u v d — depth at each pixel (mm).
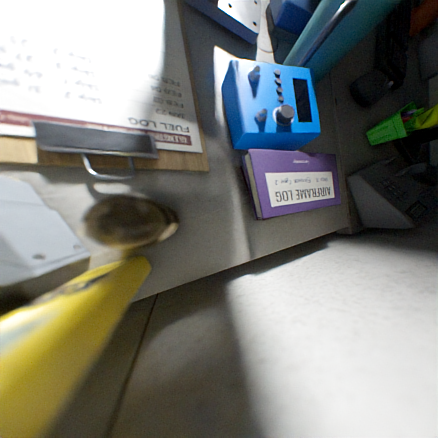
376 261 173
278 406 64
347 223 274
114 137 110
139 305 166
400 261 164
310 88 149
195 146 143
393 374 68
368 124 287
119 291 74
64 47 102
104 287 69
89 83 108
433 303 102
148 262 132
